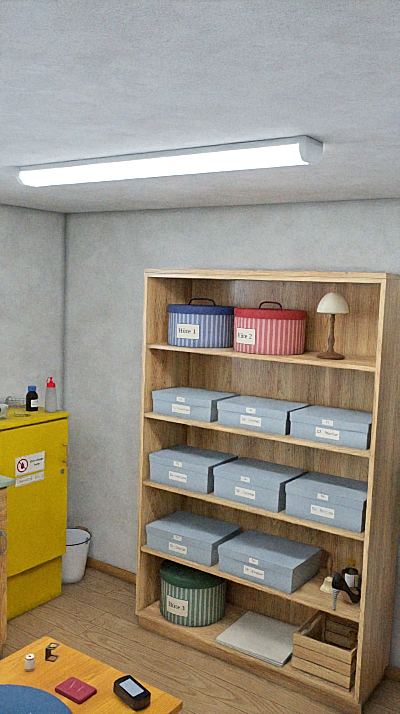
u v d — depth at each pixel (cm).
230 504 315.1
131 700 177.8
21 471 350.4
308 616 338.9
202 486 327.6
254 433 304.9
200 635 331.6
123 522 411.3
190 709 288.8
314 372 328.0
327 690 291.7
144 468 346.3
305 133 182.9
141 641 342.3
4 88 150.0
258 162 196.2
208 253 362.0
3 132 195.2
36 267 406.3
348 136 184.6
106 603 381.5
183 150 208.9
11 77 141.7
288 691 304.2
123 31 113.5
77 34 115.7
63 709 172.3
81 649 332.8
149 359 341.6
